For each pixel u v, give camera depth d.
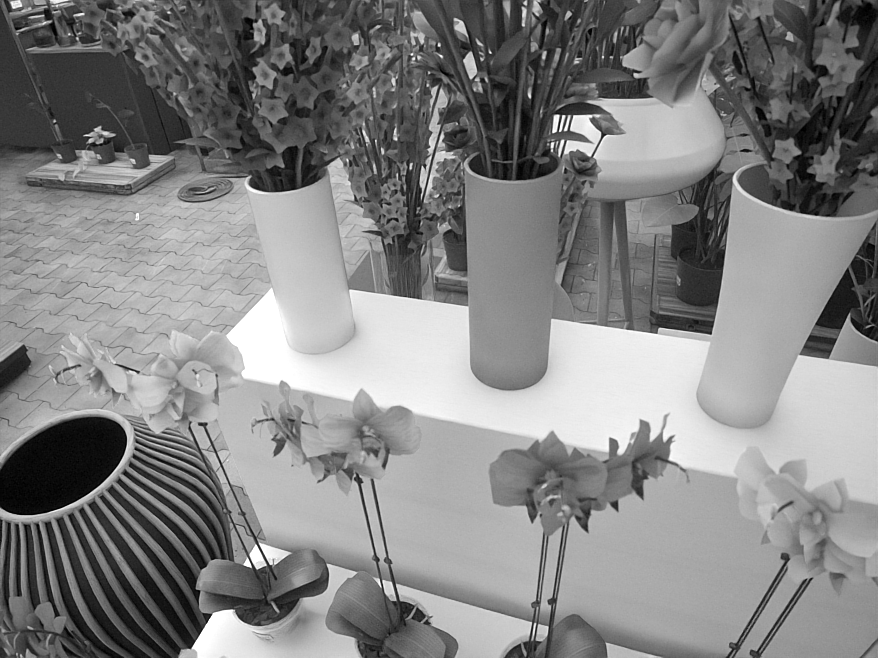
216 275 3.303
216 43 0.604
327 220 0.777
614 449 0.529
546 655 0.793
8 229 3.967
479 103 0.633
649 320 2.740
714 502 0.699
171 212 4.008
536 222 0.646
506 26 0.587
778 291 0.588
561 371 0.821
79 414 1.304
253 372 0.856
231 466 2.193
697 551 0.762
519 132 0.622
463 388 0.805
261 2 0.524
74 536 1.097
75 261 3.536
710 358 0.712
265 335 0.925
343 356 0.873
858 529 0.384
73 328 2.969
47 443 1.373
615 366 0.823
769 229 0.555
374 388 0.815
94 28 0.594
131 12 5.981
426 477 0.851
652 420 0.739
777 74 0.497
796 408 0.739
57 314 3.081
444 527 0.916
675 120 1.373
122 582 1.136
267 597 0.908
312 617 0.993
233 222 3.825
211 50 0.610
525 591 0.955
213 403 0.653
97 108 4.693
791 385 0.773
